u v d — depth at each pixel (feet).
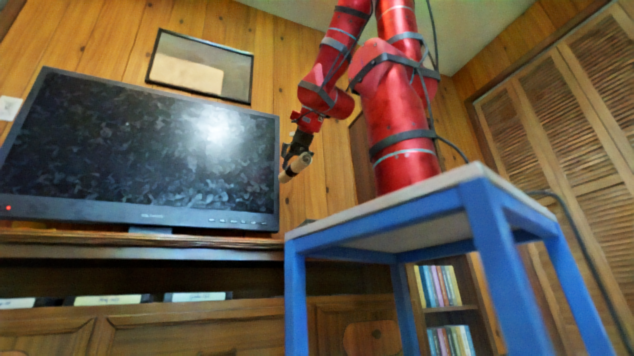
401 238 1.762
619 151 5.300
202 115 4.054
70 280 3.282
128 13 5.296
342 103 3.060
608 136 5.463
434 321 4.988
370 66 1.939
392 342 3.050
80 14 4.893
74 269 3.338
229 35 6.089
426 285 4.453
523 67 7.155
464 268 4.902
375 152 1.781
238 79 5.628
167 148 3.650
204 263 3.553
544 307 6.018
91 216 3.015
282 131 5.571
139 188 3.317
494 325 5.643
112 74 4.667
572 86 6.117
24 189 2.883
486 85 7.961
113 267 3.473
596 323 1.340
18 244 2.219
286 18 7.098
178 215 3.364
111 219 3.076
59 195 2.979
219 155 3.899
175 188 3.480
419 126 1.736
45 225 3.173
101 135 3.396
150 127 3.677
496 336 5.547
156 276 3.632
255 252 2.922
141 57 5.014
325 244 1.410
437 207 1.012
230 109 4.288
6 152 2.954
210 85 5.315
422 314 3.399
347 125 6.372
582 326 1.372
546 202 6.294
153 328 2.298
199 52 5.505
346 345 2.844
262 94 5.764
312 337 2.795
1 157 2.920
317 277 4.479
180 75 5.143
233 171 3.881
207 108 4.136
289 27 7.015
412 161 1.614
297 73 6.435
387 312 3.180
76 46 4.623
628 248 5.062
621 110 5.366
